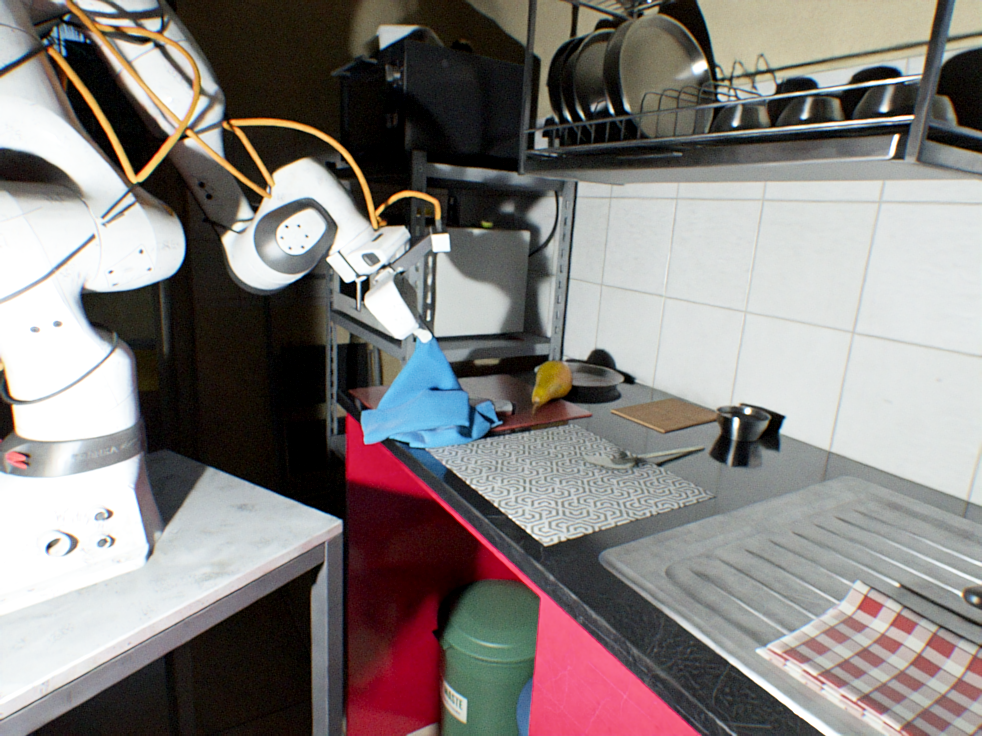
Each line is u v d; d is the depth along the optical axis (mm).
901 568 673
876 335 938
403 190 2377
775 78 1051
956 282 844
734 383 1161
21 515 587
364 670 1337
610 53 1076
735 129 860
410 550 1328
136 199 646
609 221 1417
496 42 1765
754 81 1085
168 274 706
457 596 1346
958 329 846
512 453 914
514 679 1204
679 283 1256
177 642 598
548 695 665
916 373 895
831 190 979
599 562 639
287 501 813
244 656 1662
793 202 1035
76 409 611
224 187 875
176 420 2365
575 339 1554
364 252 863
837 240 977
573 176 1215
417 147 1383
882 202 916
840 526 762
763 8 1060
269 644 1713
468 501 755
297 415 2380
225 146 2031
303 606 1884
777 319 1076
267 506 796
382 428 955
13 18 590
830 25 966
